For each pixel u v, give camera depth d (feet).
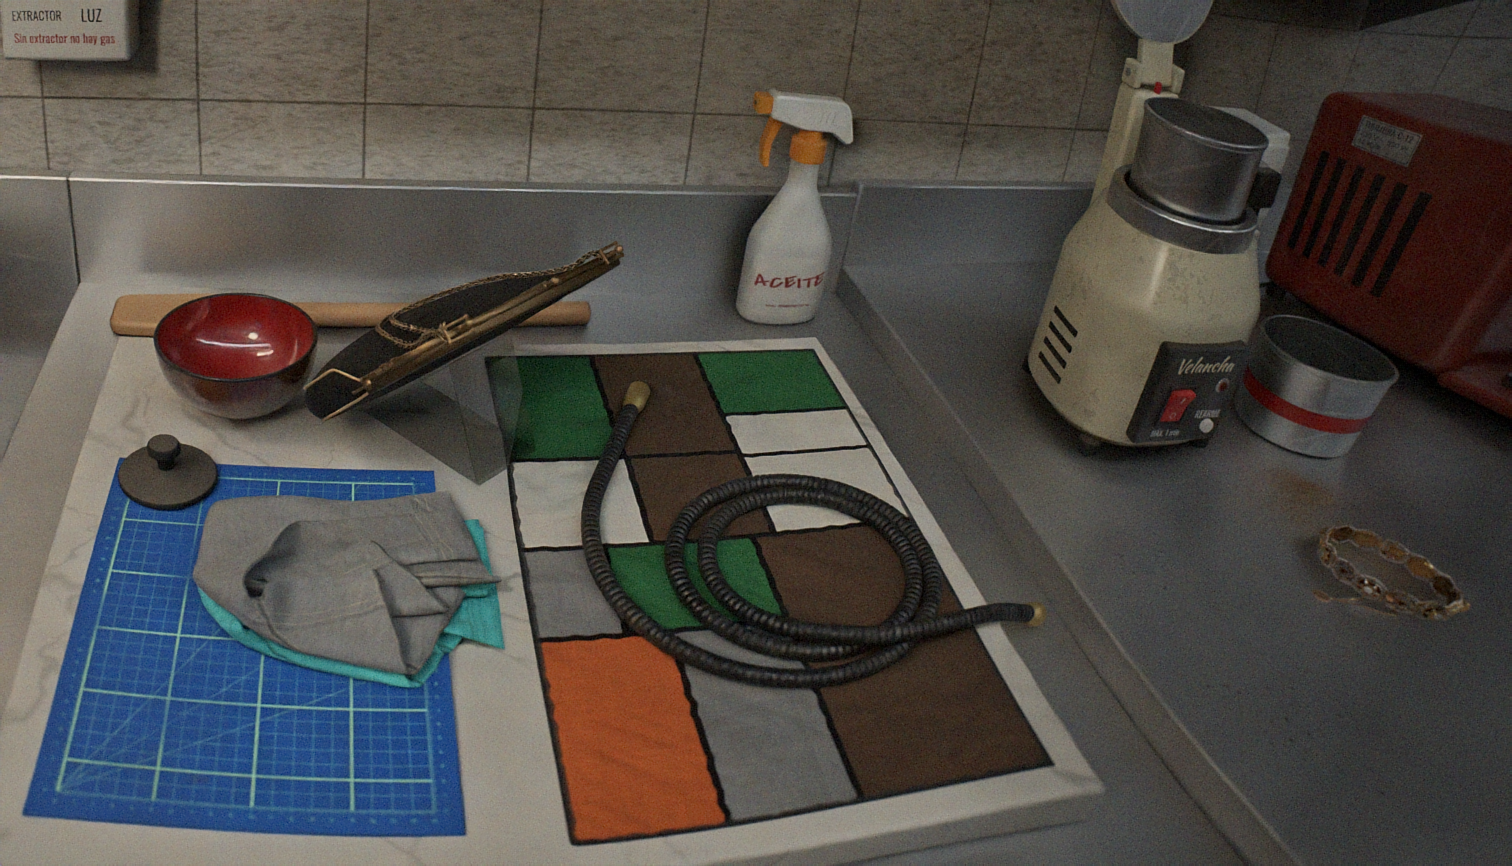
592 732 1.661
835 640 1.797
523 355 2.832
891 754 1.588
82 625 1.763
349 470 2.314
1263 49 3.378
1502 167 2.540
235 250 3.181
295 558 1.925
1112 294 2.342
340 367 2.170
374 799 1.485
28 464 2.335
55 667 1.661
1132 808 1.556
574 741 1.640
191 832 1.383
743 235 3.335
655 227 3.291
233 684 1.690
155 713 1.595
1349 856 1.438
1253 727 1.616
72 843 1.329
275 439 2.408
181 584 1.914
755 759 1.597
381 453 2.397
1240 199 2.221
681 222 3.294
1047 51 3.280
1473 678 1.776
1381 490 2.272
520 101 3.167
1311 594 1.926
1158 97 2.466
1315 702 1.676
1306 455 2.397
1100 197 2.536
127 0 2.776
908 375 2.912
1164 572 1.994
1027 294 3.278
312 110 3.113
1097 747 1.672
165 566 1.955
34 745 1.487
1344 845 1.451
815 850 1.428
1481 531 2.165
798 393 2.712
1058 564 2.057
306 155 3.164
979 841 1.500
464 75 3.119
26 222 3.076
